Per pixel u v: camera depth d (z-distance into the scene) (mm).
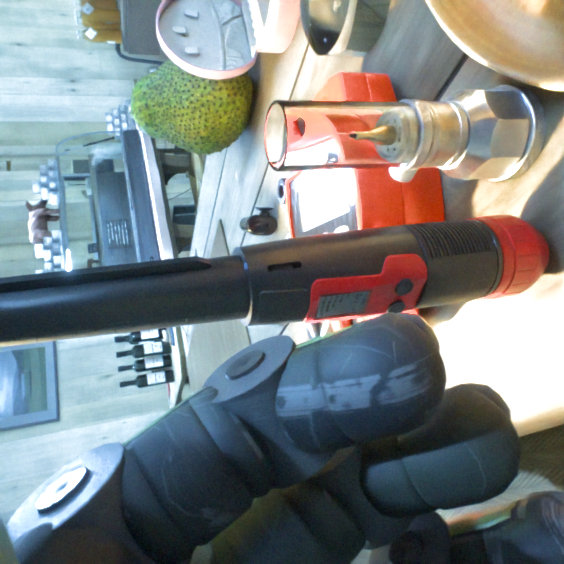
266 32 479
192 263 174
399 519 66
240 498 55
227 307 179
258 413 56
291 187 383
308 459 59
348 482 64
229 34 542
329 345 56
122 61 4195
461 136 221
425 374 51
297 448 58
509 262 213
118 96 4507
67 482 56
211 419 56
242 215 740
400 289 195
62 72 4144
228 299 177
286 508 64
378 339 53
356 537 64
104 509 50
